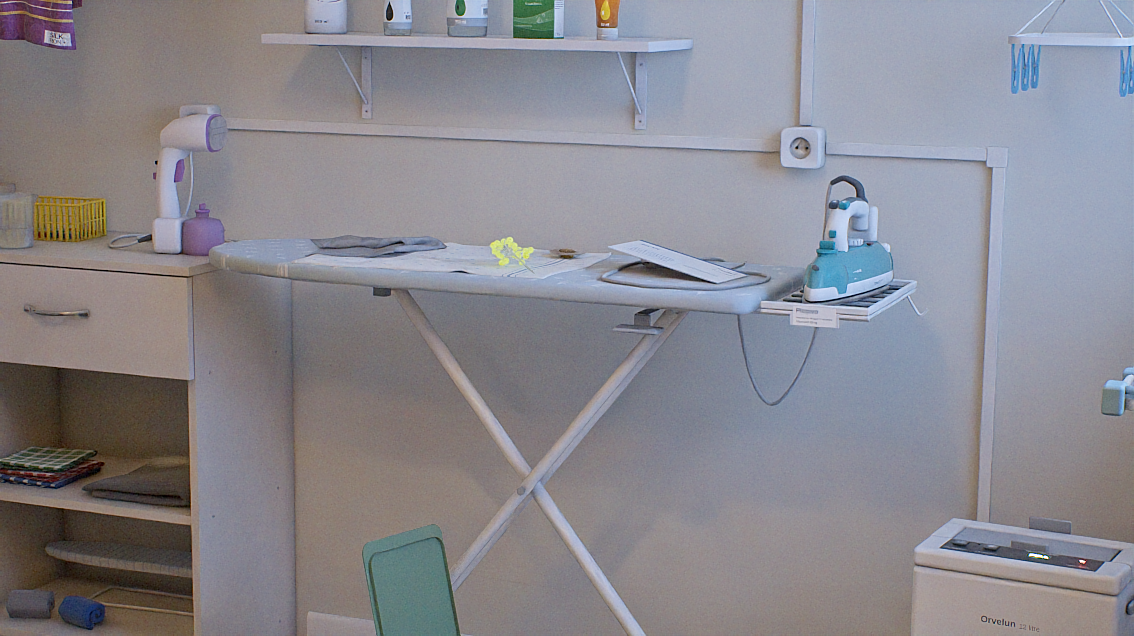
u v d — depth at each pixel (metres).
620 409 3.844
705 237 3.720
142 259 3.822
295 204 4.060
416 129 3.911
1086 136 3.418
